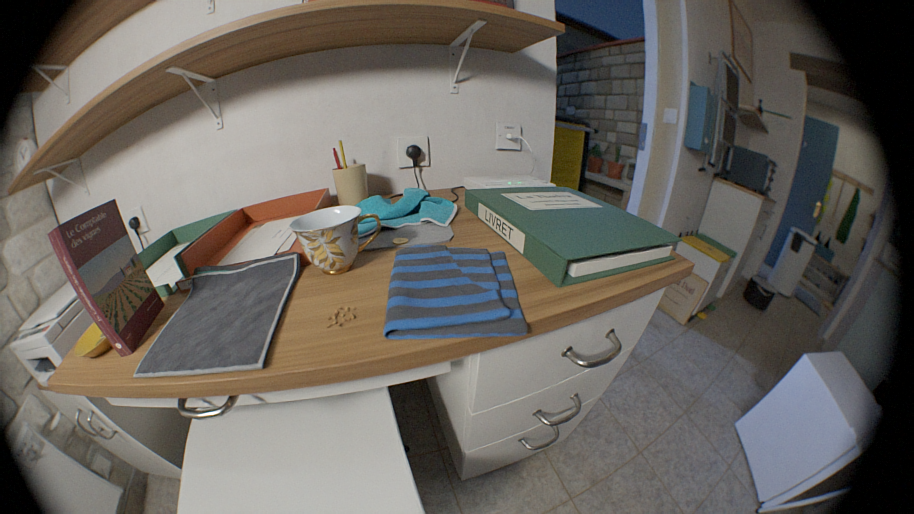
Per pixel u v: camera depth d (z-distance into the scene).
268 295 0.253
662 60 0.703
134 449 0.312
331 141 0.545
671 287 1.184
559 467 0.642
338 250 0.269
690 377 0.813
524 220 0.333
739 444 0.455
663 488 0.469
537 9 0.443
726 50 0.530
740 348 0.850
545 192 0.483
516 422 0.434
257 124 0.459
